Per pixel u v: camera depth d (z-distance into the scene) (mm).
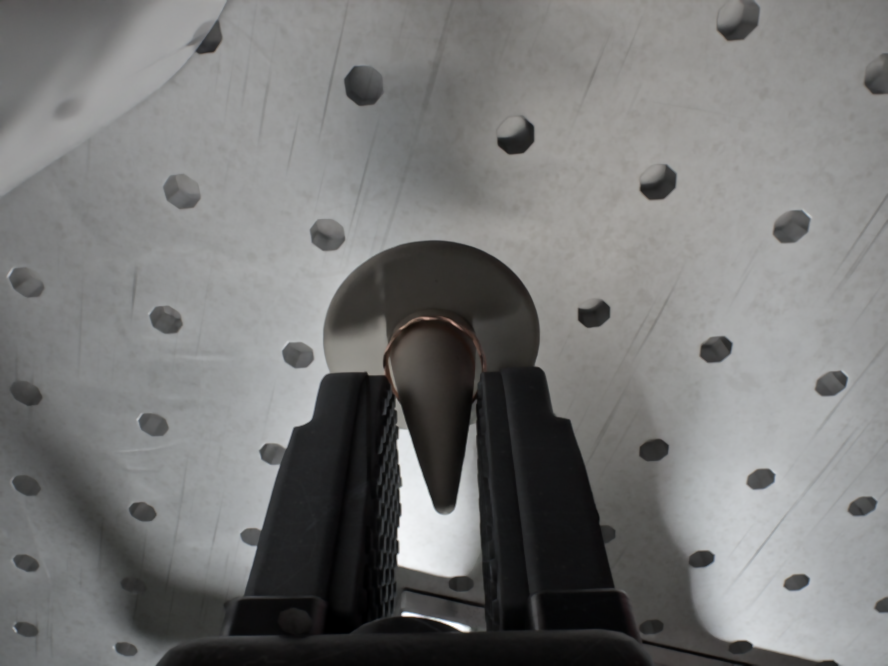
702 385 254
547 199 218
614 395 257
